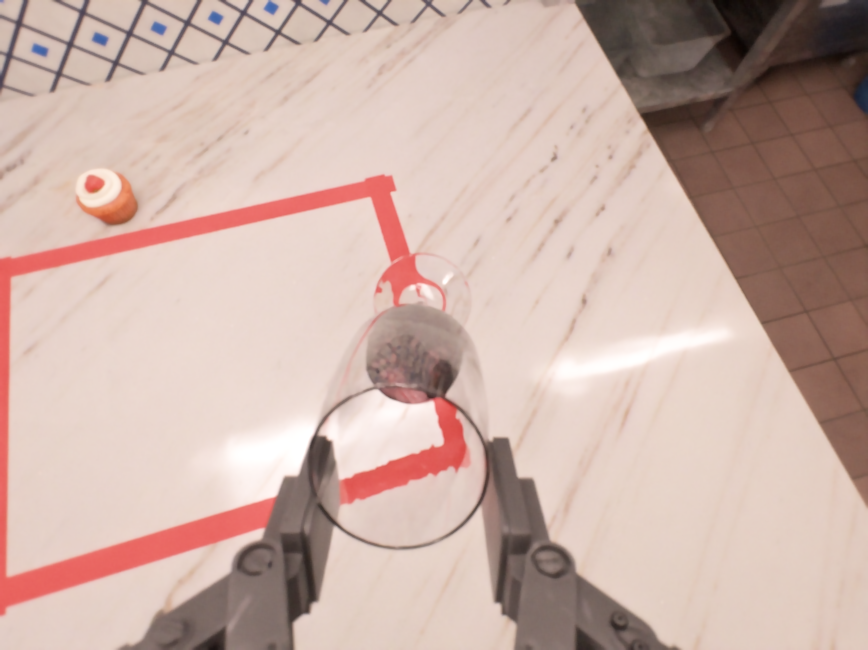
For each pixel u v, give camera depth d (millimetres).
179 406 666
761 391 688
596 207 795
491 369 693
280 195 793
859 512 632
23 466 635
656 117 1823
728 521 625
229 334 705
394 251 759
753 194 1704
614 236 776
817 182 1728
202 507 620
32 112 846
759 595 595
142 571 593
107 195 716
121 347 695
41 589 584
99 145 823
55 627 570
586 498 632
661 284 746
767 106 1852
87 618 574
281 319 715
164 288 730
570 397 680
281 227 771
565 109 869
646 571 602
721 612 588
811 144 1789
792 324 1528
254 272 742
